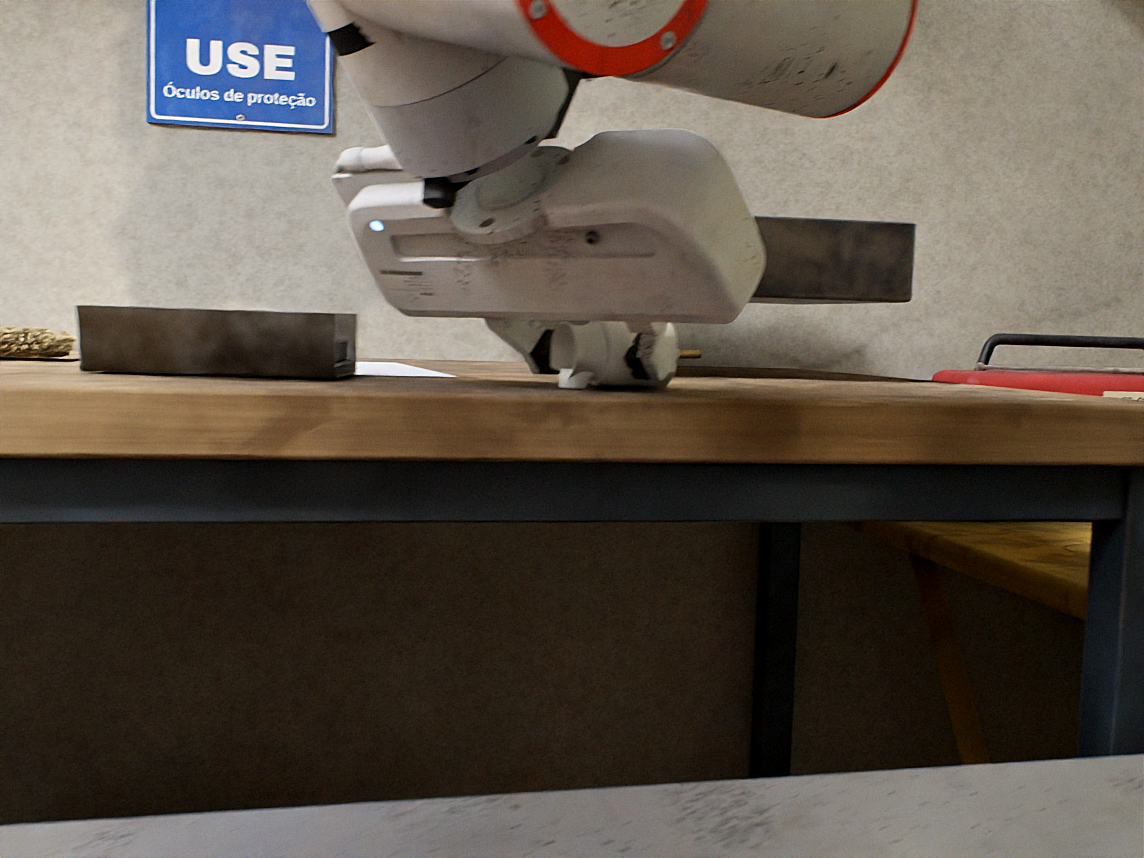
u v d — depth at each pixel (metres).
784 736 1.119
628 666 1.128
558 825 0.280
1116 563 0.623
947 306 1.164
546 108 0.487
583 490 0.558
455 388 0.563
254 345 0.593
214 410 0.504
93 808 1.039
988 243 1.168
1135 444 0.595
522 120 0.480
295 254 1.036
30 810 1.028
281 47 1.016
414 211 0.550
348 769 1.082
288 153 1.028
